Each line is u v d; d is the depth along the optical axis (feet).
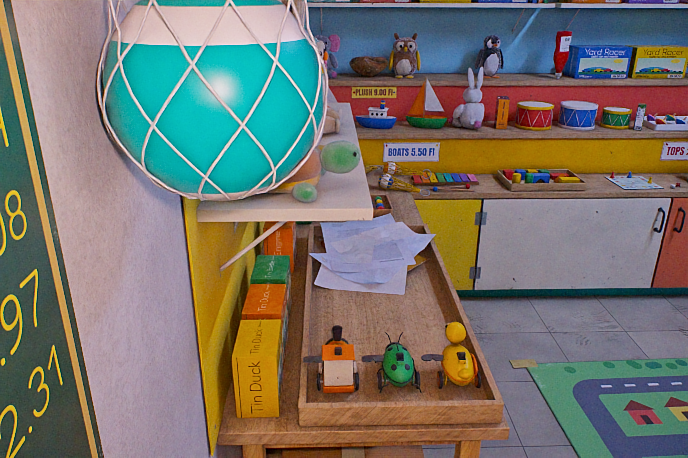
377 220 5.395
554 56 9.274
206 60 1.222
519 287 8.807
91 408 1.366
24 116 1.072
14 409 1.030
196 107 1.233
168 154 1.302
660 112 9.558
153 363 1.948
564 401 6.791
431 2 8.877
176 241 2.261
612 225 8.452
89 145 1.434
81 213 1.384
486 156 8.907
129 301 1.716
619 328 8.272
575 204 8.305
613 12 9.661
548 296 9.117
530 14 9.633
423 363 3.515
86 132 1.416
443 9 9.561
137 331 1.786
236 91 1.237
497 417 3.060
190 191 1.409
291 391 3.319
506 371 7.339
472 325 8.330
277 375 3.029
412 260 4.701
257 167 1.357
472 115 8.796
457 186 8.333
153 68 1.229
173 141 1.275
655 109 9.536
